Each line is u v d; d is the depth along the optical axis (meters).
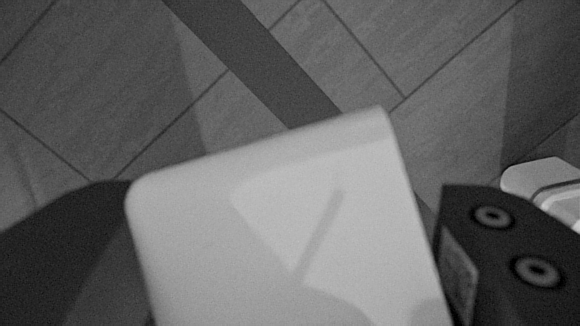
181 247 0.080
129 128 0.263
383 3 0.250
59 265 0.073
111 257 0.079
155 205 0.080
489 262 0.074
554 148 0.294
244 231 0.079
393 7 0.252
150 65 0.251
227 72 0.256
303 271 0.078
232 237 0.079
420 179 0.293
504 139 0.288
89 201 0.090
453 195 0.092
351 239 0.078
